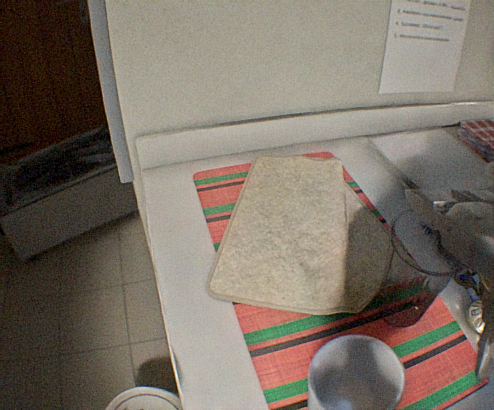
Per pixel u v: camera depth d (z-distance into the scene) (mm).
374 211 568
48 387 1186
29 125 1933
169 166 655
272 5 533
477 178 602
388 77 678
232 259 494
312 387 285
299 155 657
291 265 487
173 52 543
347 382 355
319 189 591
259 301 446
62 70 1802
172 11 498
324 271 474
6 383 1167
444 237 280
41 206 1494
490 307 251
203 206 574
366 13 578
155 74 558
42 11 1543
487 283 405
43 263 1644
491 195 317
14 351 1281
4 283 1538
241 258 495
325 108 692
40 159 1639
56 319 1420
